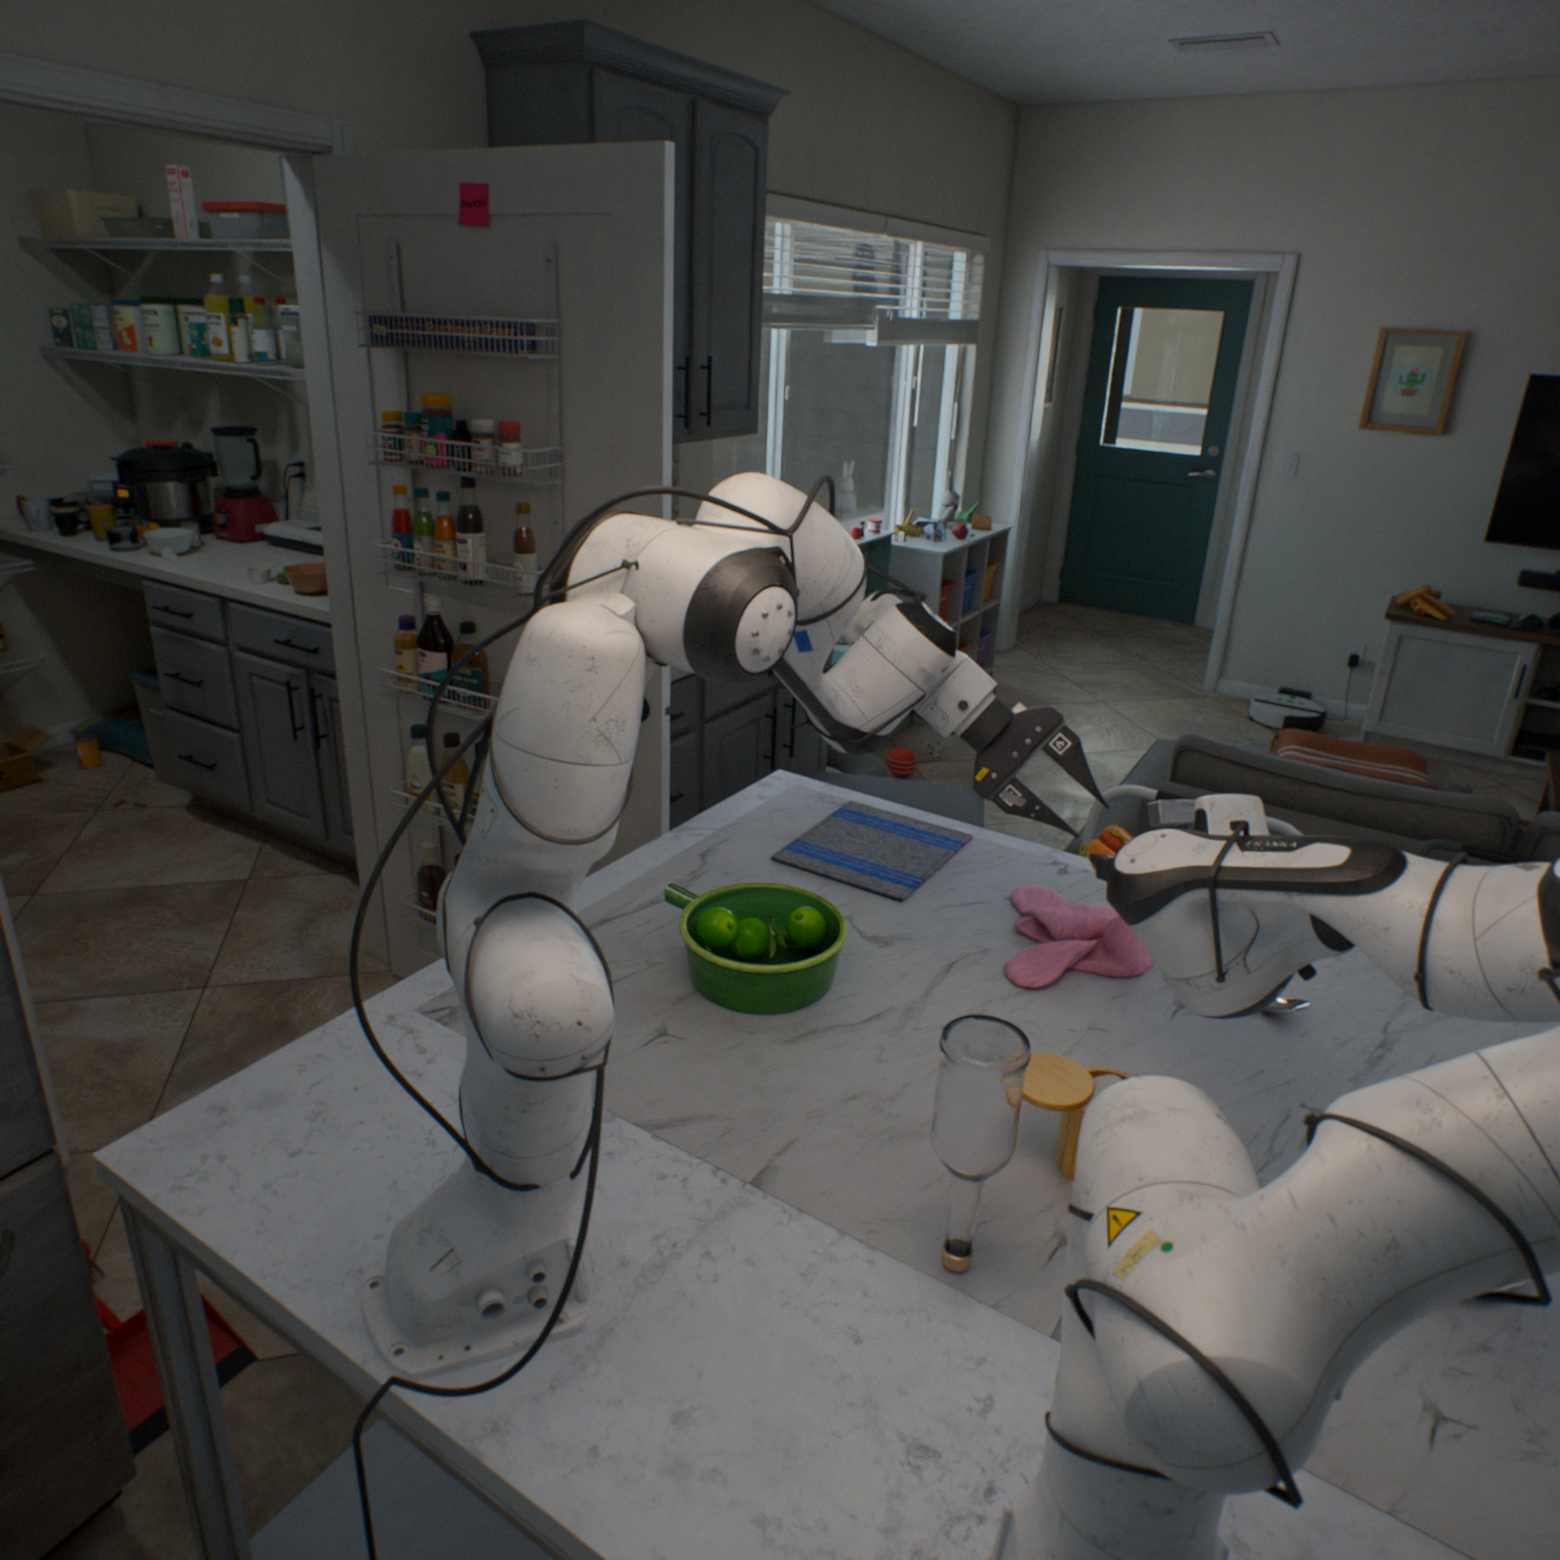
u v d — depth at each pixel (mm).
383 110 2428
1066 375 6835
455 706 2589
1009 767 1278
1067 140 5271
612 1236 1065
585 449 2187
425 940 2915
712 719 3020
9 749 4168
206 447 4213
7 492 4073
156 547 3609
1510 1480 873
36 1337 1455
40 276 4010
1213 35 3917
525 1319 961
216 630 3423
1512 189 4477
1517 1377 959
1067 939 1575
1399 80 4493
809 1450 871
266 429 3998
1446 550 4963
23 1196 1396
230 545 3836
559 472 2219
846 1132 1213
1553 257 4473
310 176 2360
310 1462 1762
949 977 1507
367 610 2633
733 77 2901
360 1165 1136
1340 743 3442
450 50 2540
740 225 3102
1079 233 5367
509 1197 934
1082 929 1574
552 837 820
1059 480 7072
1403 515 5010
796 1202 1114
